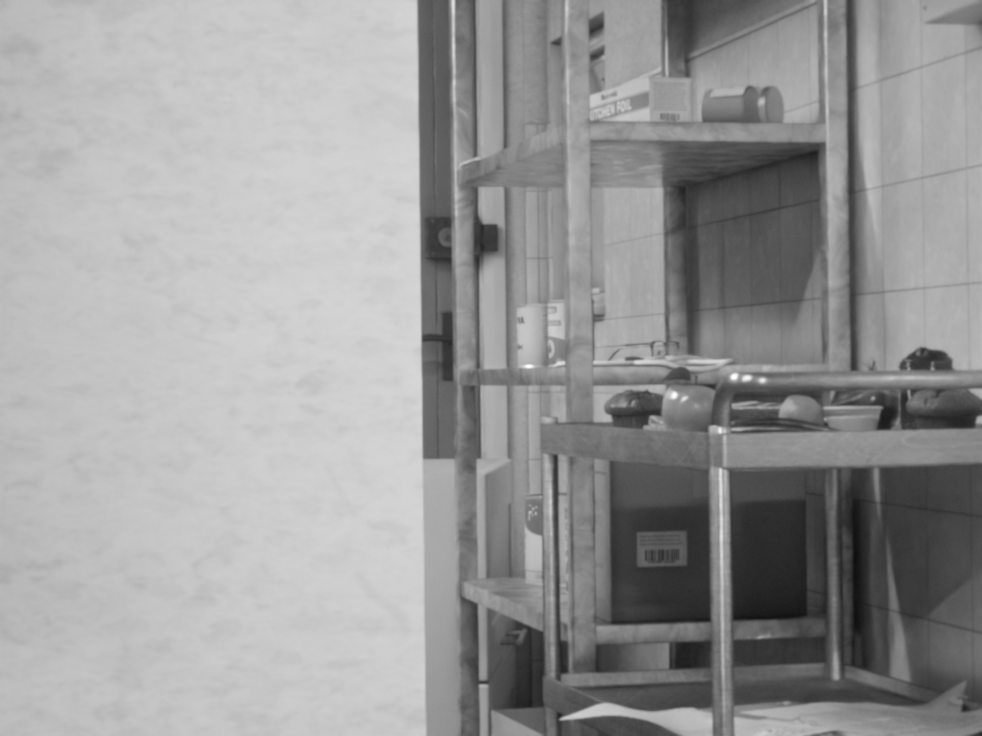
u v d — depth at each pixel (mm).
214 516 691
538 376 3689
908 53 3369
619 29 4878
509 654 5004
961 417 2822
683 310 4378
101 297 684
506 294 5470
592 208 5448
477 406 5457
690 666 4378
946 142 3242
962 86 3188
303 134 696
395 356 702
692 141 3525
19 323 679
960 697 3109
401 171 702
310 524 696
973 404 2826
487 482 4453
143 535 686
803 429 2761
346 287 699
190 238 689
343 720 698
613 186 4351
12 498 679
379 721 700
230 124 692
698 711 3134
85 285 683
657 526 3538
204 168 690
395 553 701
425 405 5433
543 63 5488
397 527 702
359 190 700
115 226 685
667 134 3516
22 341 680
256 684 693
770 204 3955
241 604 692
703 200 4314
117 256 685
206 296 690
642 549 3532
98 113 684
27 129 680
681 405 2967
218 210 691
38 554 680
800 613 3587
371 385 700
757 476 3573
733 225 4147
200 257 690
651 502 3536
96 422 684
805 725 2970
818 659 3756
